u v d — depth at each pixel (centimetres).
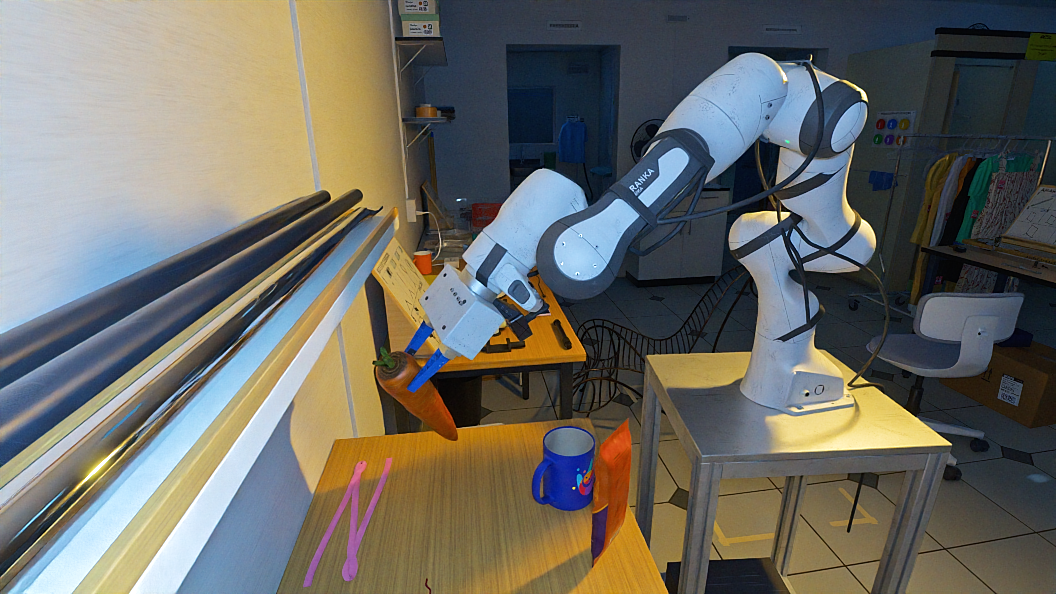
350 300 41.4
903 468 89.9
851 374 114.6
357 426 110.3
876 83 429.9
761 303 100.8
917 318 198.4
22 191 30.2
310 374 84.1
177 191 47.6
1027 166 293.5
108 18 38.7
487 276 66.4
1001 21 467.9
